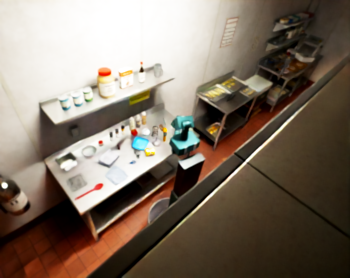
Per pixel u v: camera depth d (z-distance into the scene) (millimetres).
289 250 205
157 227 204
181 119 1603
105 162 2221
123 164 2311
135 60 2249
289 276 188
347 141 340
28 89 1658
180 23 2401
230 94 3616
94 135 2416
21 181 2086
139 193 2807
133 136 2624
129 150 2460
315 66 5869
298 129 345
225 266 187
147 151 2379
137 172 2263
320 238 217
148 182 2842
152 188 2887
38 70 1632
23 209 2045
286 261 197
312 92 443
